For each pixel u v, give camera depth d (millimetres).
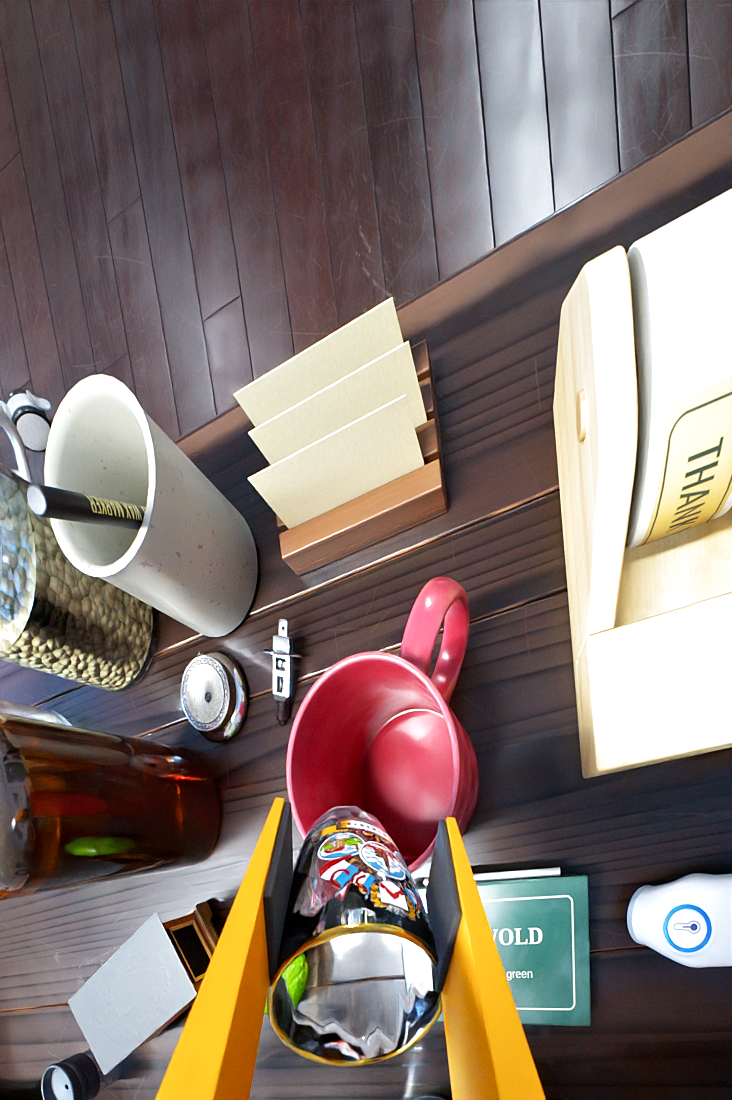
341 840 130
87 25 1173
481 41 937
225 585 270
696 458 148
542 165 936
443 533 258
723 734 190
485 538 252
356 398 215
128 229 1218
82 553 231
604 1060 274
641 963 260
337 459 224
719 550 213
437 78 968
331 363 216
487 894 263
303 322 1119
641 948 259
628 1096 272
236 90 1089
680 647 190
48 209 1279
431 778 276
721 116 200
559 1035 280
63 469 228
